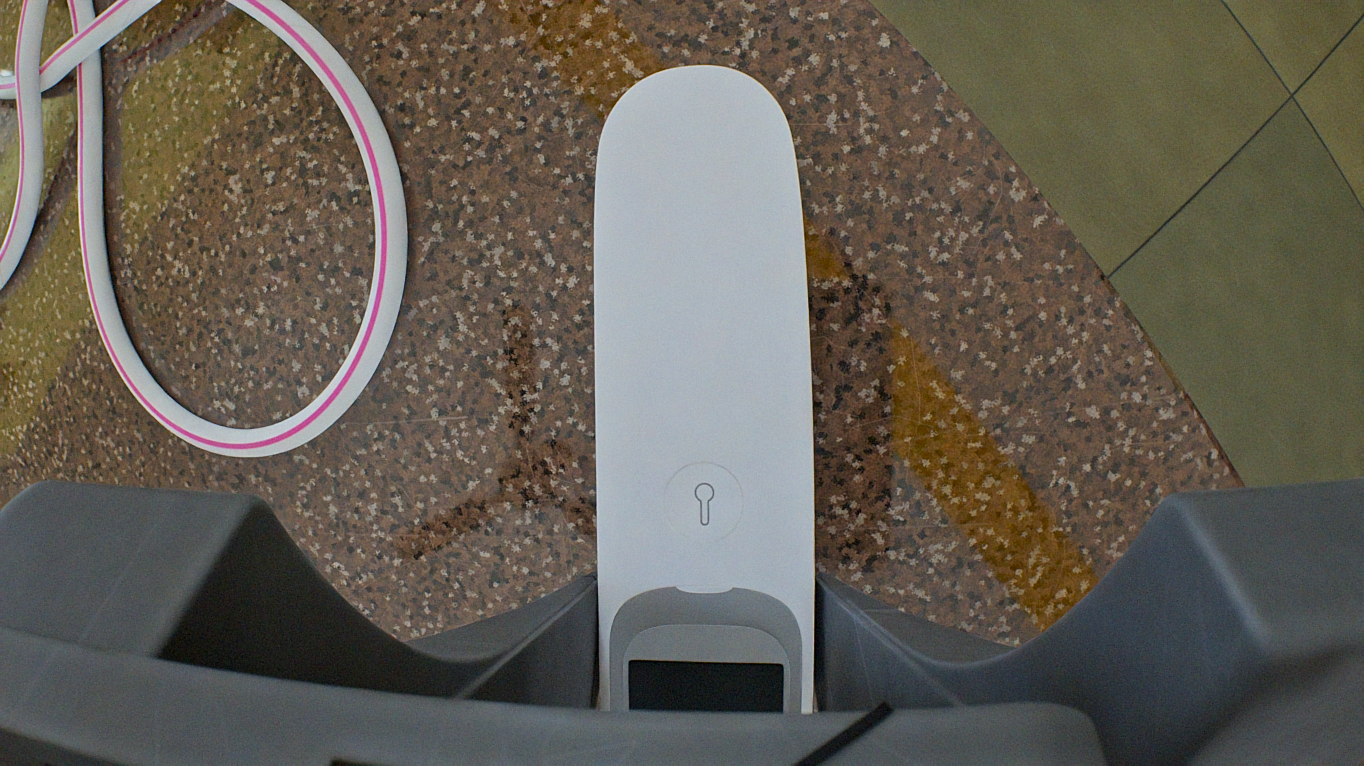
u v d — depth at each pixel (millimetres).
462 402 173
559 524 173
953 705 61
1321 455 881
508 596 179
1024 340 145
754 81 130
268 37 169
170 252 185
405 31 162
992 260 144
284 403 184
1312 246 843
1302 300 859
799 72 146
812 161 149
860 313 151
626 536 130
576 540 173
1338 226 827
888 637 87
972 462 151
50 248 195
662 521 129
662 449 130
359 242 172
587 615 123
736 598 126
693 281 130
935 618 158
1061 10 881
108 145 185
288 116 171
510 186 163
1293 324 868
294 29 160
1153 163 886
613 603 130
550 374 168
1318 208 832
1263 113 833
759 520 125
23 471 213
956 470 152
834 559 161
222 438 182
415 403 176
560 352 166
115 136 184
